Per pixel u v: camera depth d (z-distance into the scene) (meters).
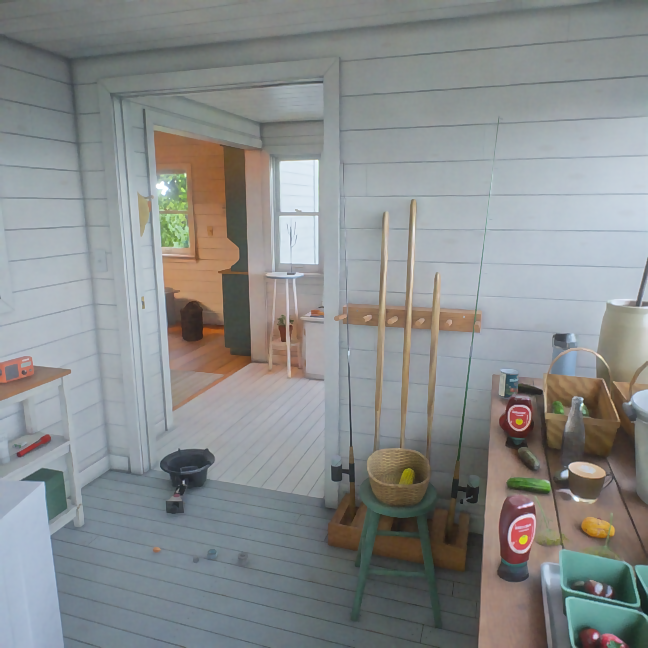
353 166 2.352
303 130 4.679
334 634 1.922
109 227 2.810
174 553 2.374
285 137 4.741
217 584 2.178
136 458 3.050
